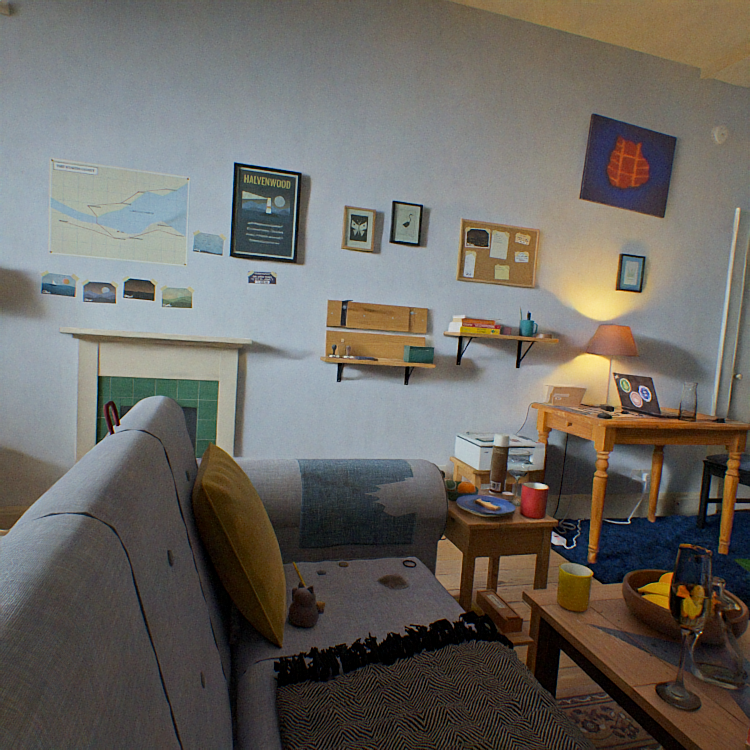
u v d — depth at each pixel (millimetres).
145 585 588
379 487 1595
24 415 2460
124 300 2531
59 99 2380
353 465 1635
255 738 856
